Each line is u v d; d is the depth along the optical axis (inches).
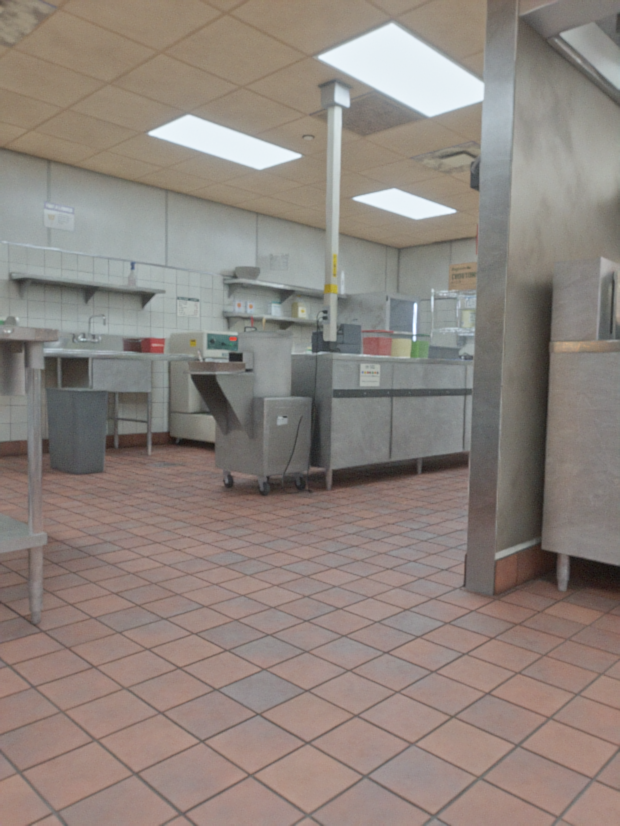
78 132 198.64
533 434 96.10
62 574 96.49
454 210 282.28
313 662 68.92
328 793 47.51
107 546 112.06
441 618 82.13
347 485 177.77
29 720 56.47
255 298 296.64
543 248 94.75
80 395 184.28
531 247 92.03
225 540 117.62
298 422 164.98
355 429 173.08
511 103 86.45
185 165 228.64
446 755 52.55
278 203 277.57
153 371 260.60
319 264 325.31
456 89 163.01
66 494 157.05
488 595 91.06
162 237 259.83
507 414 89.93
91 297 239.86
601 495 87.81
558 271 90.82
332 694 62.14
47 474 185.68
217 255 279.81
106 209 241.98
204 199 273.22
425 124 186.61
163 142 205.87
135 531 122.83
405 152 210.52
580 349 89.03
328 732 55.82
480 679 65.86
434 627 79.16
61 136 202.39
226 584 93.42
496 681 65.50
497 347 89.03
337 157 163.16
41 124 192.91
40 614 77.94
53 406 192.79
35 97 173.47
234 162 224.32
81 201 234.88
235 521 132.67
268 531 124.87
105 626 77.34
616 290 88.47
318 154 214.18
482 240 90.09
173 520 132.46
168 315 264.03
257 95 169.30
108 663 67.68
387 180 241.35
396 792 47.79
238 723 56.82
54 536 117.91
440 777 49.66
